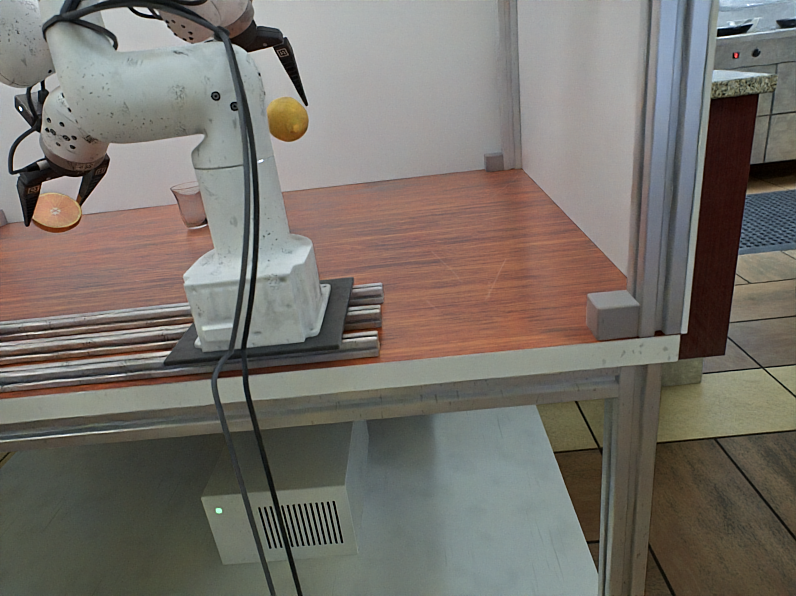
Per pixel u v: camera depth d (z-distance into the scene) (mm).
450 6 1194
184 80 501
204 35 751
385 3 1193
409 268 793
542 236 851
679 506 1326
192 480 1254
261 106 541
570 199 899
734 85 1323
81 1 494
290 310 553
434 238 902
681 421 1600
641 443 613
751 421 1566
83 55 486
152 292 825
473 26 1209
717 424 1571
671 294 531
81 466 1347
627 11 597
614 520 656
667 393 1725
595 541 1266
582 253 770
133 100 496
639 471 629
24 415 594
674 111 474
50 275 958
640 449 617
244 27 802
